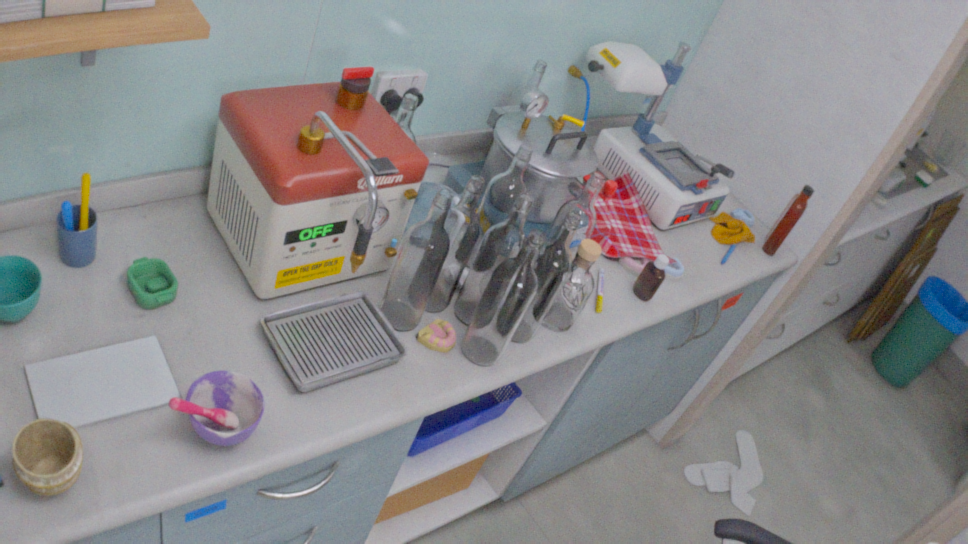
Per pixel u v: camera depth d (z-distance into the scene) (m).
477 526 2.107
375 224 1.267
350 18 1.342
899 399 3.264
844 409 3.061
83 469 0.933
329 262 1.286
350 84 1.248
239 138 1.171
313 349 1.203
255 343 1.199
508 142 1.484
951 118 3.285
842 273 2.672
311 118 1.224
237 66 1.269
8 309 0.996
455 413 1.731
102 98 1.141
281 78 1.349
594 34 1.794
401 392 1.228
